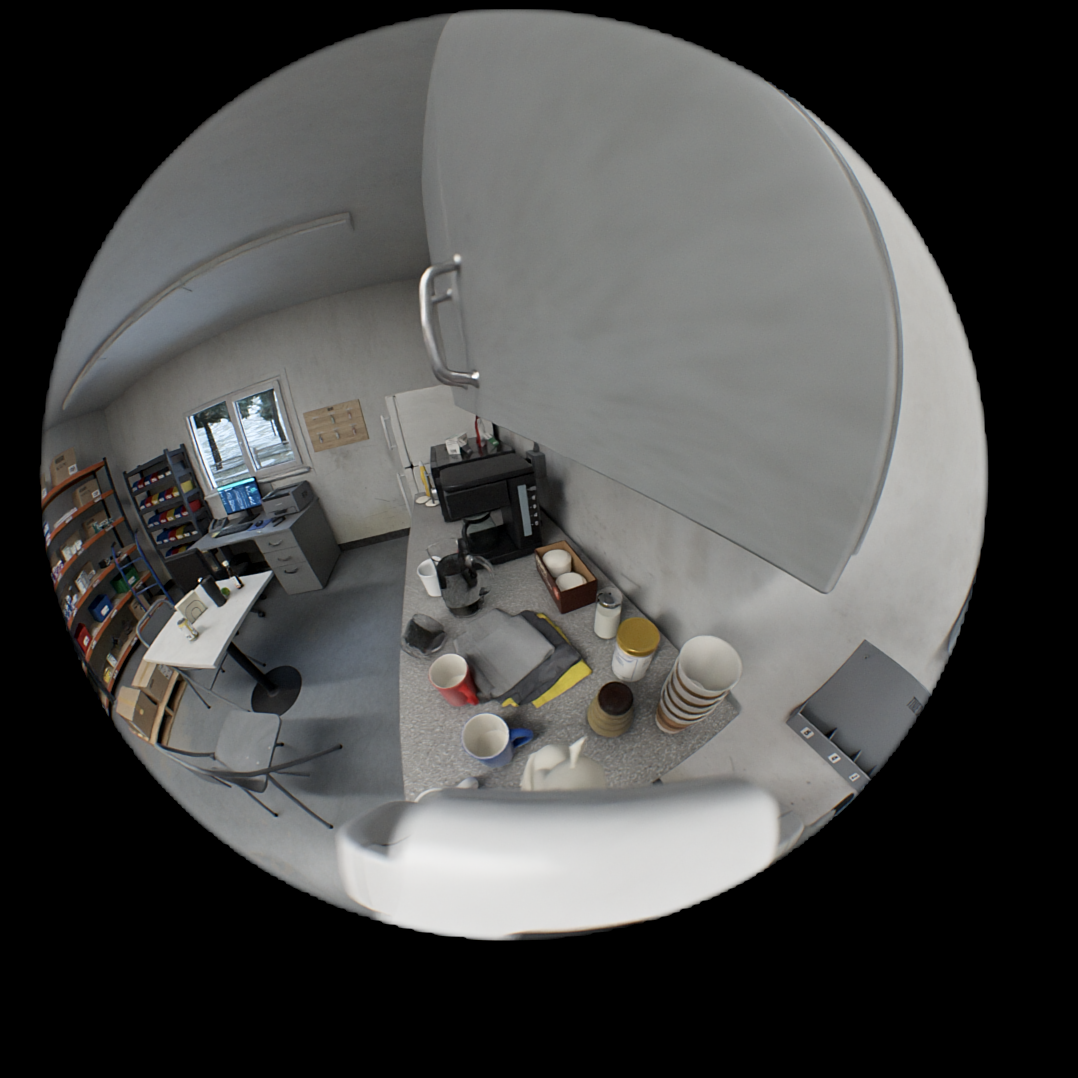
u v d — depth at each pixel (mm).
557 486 1004
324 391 2112
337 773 657
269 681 995
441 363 244
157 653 441
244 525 1807
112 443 1113
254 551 2109
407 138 542
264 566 2345
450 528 1125
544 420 122
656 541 525
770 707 243
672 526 470
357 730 902
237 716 530
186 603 699
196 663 503
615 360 65
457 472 819
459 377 252
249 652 1259
